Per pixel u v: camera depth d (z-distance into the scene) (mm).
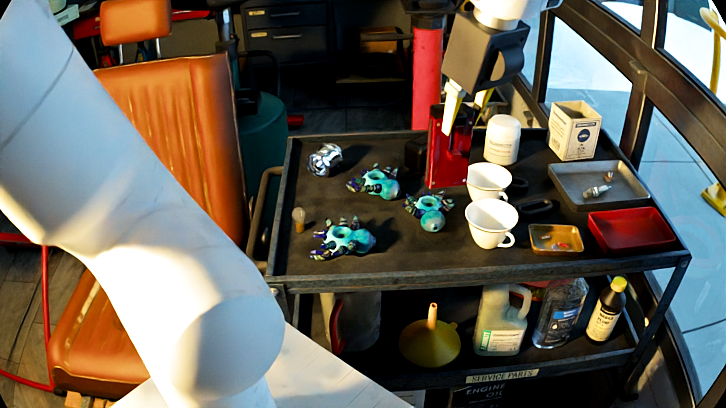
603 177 1076
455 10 1419
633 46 1125
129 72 1294
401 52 3627
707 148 851
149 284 319
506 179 993
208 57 1290
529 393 1401
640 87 1119
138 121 1337
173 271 321
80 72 261
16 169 234
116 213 359
